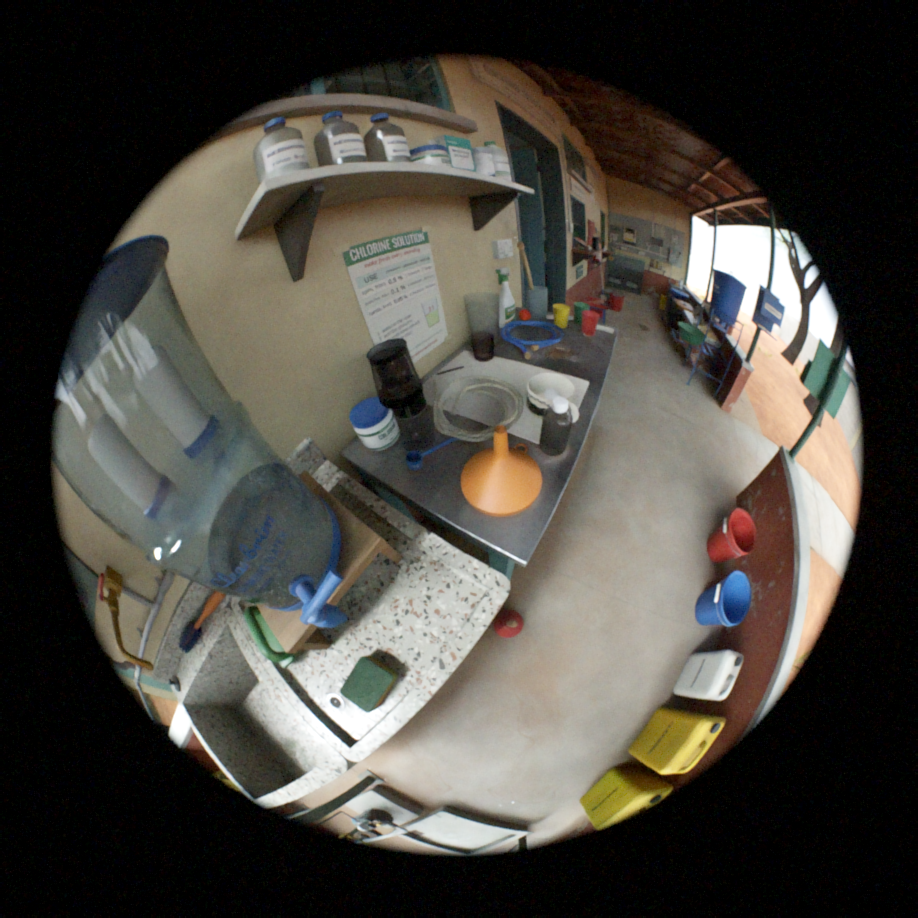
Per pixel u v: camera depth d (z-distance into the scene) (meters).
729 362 1.240
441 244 0.601
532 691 0.693
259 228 0.212
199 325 0.230
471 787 0.340
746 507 0.802
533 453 0.539
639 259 3.069
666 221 2.104
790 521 0.348
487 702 0.690
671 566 0.889
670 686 0.479
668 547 0.957
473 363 0.806
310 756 0.220
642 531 1.056
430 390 0.739
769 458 0.997
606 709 0.534
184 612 0.260
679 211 1.680
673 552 0.930
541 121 0.408
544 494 0.471
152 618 0.152
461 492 0.504
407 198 0.419
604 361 0.739
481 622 0.324
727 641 0.432
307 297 0.393
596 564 1.016
